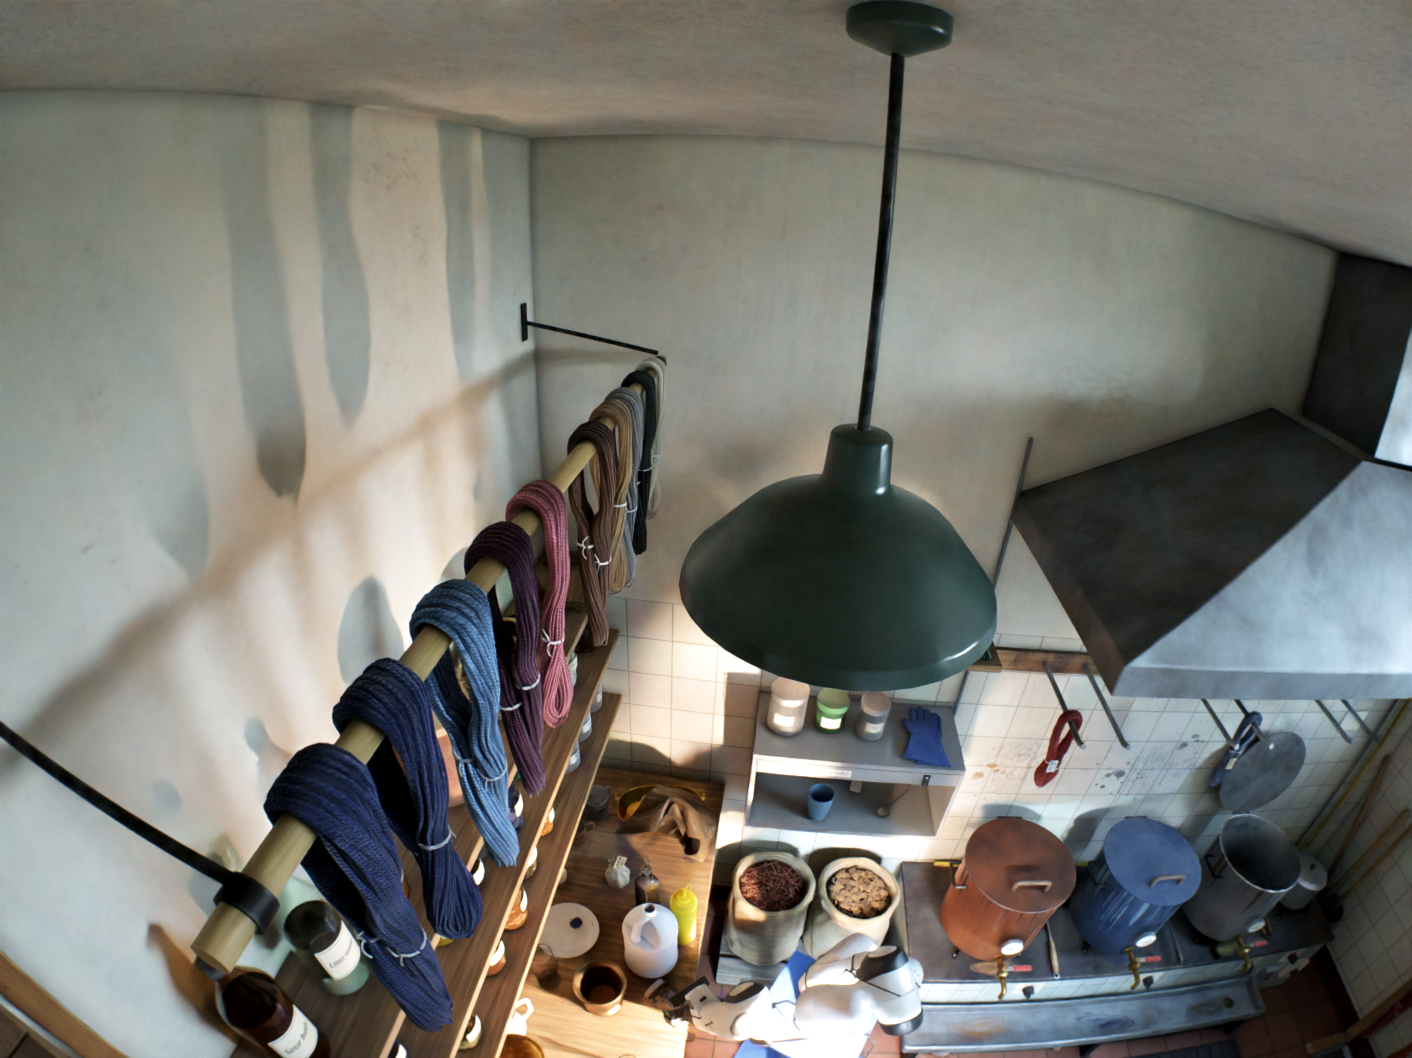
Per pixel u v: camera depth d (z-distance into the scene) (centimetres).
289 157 72.8
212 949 30.3
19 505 42.9
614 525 132.0
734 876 236.7
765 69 70.4
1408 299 101.1
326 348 89.9
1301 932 189.3
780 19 49.0
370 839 45.1
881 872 239.4
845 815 211.3
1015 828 214.6
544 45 58.9
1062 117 72.6
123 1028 47.9
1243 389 150.2
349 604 103.1
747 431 179.5
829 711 197.0
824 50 58.8
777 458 181.8
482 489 153.6
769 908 227.2
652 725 234.2
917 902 234.5
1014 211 142.6
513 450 170.3
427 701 55.8
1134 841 202.9
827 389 171.0
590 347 174.5
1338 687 102.4
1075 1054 199.8
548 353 176.8
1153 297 145.0
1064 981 201.2
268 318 76.1
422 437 123.0
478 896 70.6
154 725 61.2
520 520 83.6
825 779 226.1
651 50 62.6
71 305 45.8
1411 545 105.9
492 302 146.0
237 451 74.1
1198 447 152.5
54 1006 37.1
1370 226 75.0
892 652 54.7
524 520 84.0
